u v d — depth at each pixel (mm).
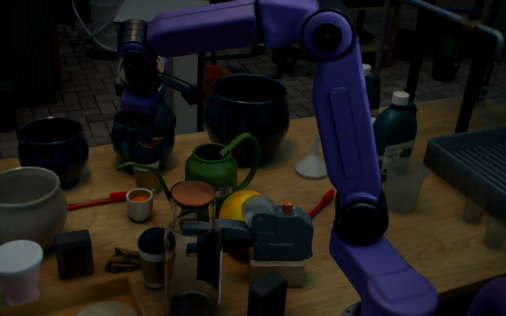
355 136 797
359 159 813
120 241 1192
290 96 4165
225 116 1416
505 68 4995
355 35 741
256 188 1407
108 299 1036
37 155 1274
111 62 4549
